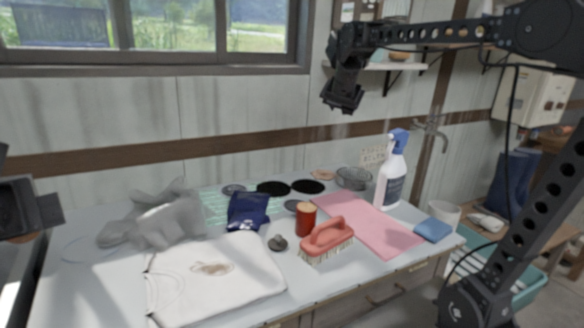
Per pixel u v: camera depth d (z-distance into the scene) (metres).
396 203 0.957
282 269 0.689
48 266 0.655
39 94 0.728
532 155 1.639
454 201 1.822
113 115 0.817
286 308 0.594
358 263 0.722
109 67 0.775
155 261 0.670
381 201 0.927
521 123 1.505
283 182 1.059
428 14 1.199
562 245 1.696
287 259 0.720
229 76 0.924
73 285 0.613
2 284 0.734
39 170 0.783
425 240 0.813
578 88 2.040
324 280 0.667
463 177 1.770
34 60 0.724
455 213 1.199
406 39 0.541
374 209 0.942
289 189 1.016
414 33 0.523
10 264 0.727
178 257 0.687
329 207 0.936
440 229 0.839
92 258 0.684
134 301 0.588
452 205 1.277
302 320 0.665
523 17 0.341
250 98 0.981
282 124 1.072
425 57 1.267
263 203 0.888
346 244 0.774
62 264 0.662
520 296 1.173
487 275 0.440
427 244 0.805
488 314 0.433
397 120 1.334
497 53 1.494
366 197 1.014
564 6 0.306
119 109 0.819
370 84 1.192
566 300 1.726
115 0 0.785
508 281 0.422
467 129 1.611
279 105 1.039
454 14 1.260
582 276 1.915
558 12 0.311
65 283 0.616
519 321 1.576
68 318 0.546
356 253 0.754
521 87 1.484
